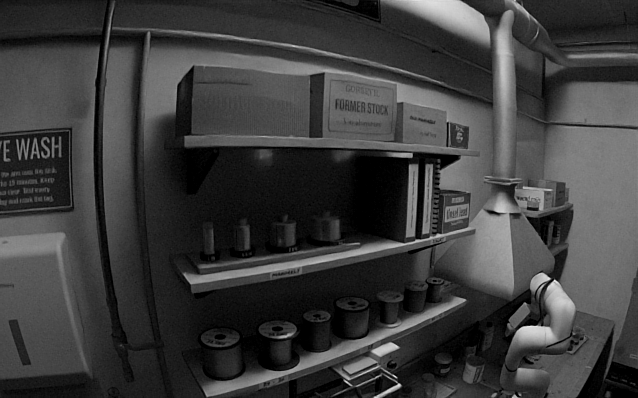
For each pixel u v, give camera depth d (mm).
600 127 1689
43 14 520
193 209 820
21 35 487
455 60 1345
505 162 1239
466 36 1385
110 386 717
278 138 664
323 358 821
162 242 782
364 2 1018
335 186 1059
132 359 753
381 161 975
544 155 2060
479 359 1325
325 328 851
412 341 1402
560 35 1803
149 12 675
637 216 1521
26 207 572
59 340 536
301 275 1028
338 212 1078
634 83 1435
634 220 1540
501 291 1084
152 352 786
